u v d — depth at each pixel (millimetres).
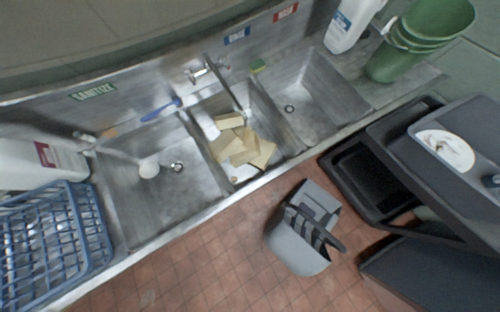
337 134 850
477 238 808
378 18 1097
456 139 945
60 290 660
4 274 697
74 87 667
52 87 657
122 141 914
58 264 707
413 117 1029
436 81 931
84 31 591
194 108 967
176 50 720
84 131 840
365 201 1382
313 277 1443
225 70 935
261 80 1069
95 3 555
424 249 1228
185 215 1030
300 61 1123
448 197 852
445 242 944
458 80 952
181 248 1520
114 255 712
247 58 946
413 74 969
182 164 1132
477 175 918
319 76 1127
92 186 789
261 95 958
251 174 1105
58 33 575
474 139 937
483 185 903
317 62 1088
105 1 560
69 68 653
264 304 1392
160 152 1161
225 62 841
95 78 673
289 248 1056
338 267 1464
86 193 774
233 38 802
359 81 966
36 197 740
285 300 1398
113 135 873
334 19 921
